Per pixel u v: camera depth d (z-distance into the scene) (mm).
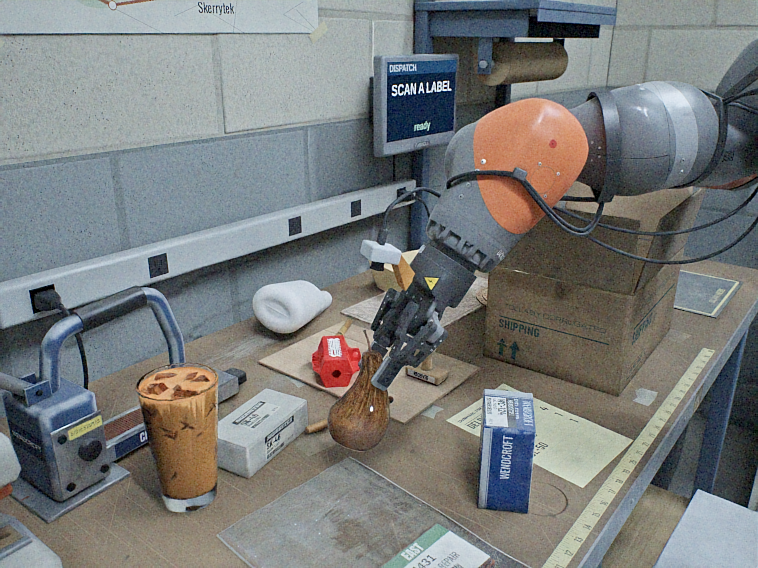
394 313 790
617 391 994
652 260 834
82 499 755
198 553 686
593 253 949
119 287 987
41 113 886
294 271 1349
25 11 840
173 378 735
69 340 991
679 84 800
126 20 948
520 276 1036
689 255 2467
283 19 1177
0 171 863
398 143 1323
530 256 1012
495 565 674
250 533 714
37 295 880
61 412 720
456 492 782
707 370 1079
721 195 2345
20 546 577
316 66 1270
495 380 1040
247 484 792
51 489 742
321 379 1025
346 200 1359
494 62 1428
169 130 1047
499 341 1093
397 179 1559
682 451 2371
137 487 785
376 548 695
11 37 837
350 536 711
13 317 872
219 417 931
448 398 987
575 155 727
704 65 2268
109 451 809
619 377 986
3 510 745
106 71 945
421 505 760
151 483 792
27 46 854
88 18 905
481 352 1132
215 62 1088
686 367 1088
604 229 927
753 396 2465
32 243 915
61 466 731
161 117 1031
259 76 1165
